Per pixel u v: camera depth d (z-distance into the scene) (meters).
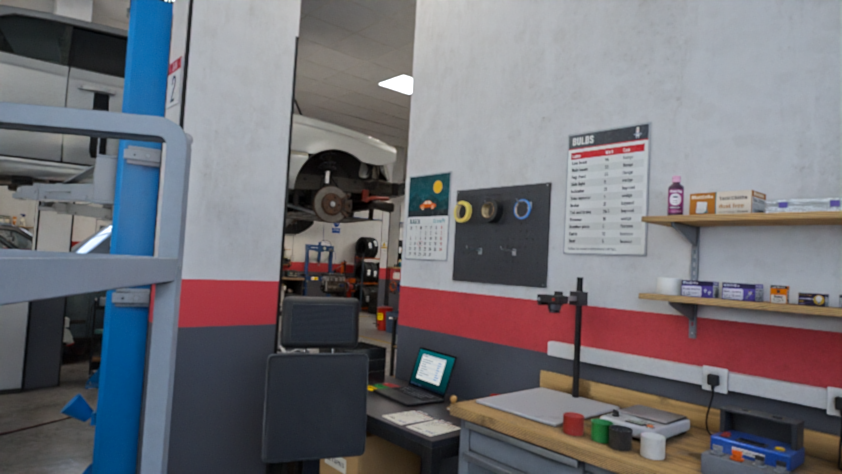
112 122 0.841
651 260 2.189
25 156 3.451
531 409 2.065
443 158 3.157
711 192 1.857
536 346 2.575
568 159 2.511
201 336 2.760
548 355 2.521
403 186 5.054
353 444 2.301
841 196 1.740
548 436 1.786
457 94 3.109
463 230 2.968
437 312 3.099
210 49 2.787
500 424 1.937
